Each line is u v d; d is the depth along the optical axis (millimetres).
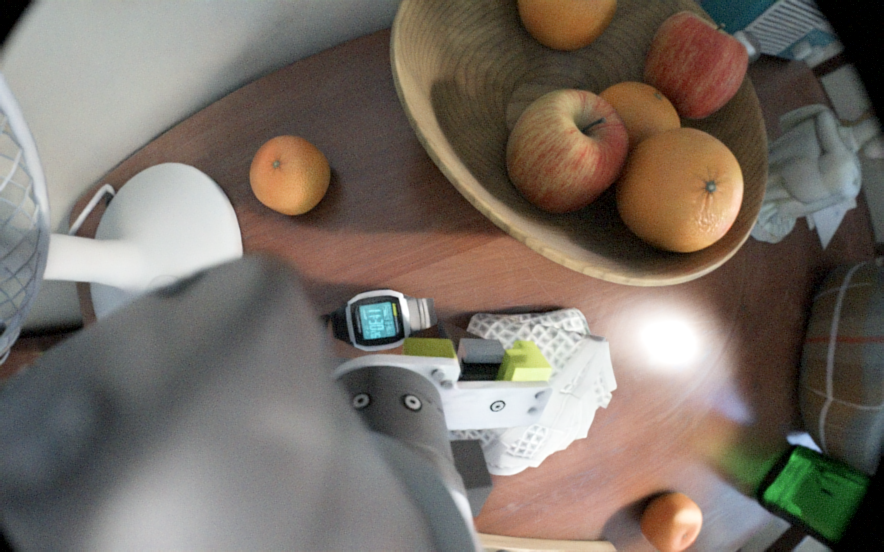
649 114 150
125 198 218
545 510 232
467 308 235
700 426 231
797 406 229
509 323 203
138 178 223
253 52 226
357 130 238
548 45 186
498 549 214
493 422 137
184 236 212
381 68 239
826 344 187
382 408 93
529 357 138
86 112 176
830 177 131
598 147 135
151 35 155
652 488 231
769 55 234
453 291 235
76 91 152
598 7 142
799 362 230
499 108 220
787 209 192
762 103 234
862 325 146
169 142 240
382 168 237
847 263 196
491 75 212
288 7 196
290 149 191
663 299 233
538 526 232
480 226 236
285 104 239
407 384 107
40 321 461
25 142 63
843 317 170
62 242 131
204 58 205
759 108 138
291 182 192
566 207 173
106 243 171
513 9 193
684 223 123
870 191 307
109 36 132
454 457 94
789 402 229
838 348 169
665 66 147
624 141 140
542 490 232
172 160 240
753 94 139
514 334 198
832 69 223
